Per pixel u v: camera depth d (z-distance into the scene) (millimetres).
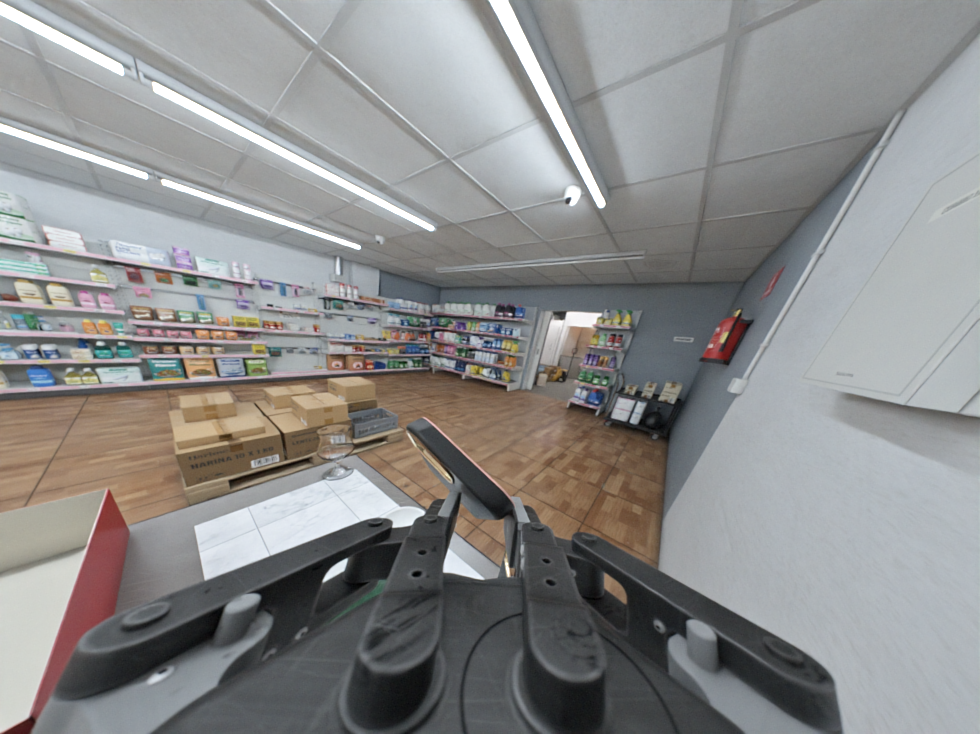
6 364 2169
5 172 1976
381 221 2269
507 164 1313
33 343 2227
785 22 648
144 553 312
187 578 290
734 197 1365
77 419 1907
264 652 53
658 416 2923
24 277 2099
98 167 1871
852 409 478
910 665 255
